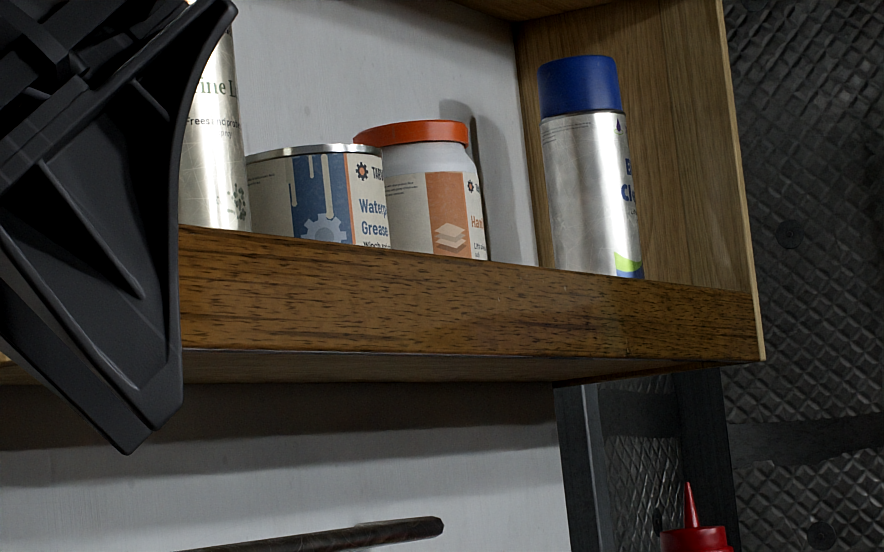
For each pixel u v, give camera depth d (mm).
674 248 1663
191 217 1017
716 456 2495
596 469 2101
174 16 605
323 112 1410
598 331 1322
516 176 1697
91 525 1107
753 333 1619
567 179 1541
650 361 1545
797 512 2444
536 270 1244
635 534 2326
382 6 1516
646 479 2382
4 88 562
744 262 1637
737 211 1641
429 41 1581
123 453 603
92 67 593
